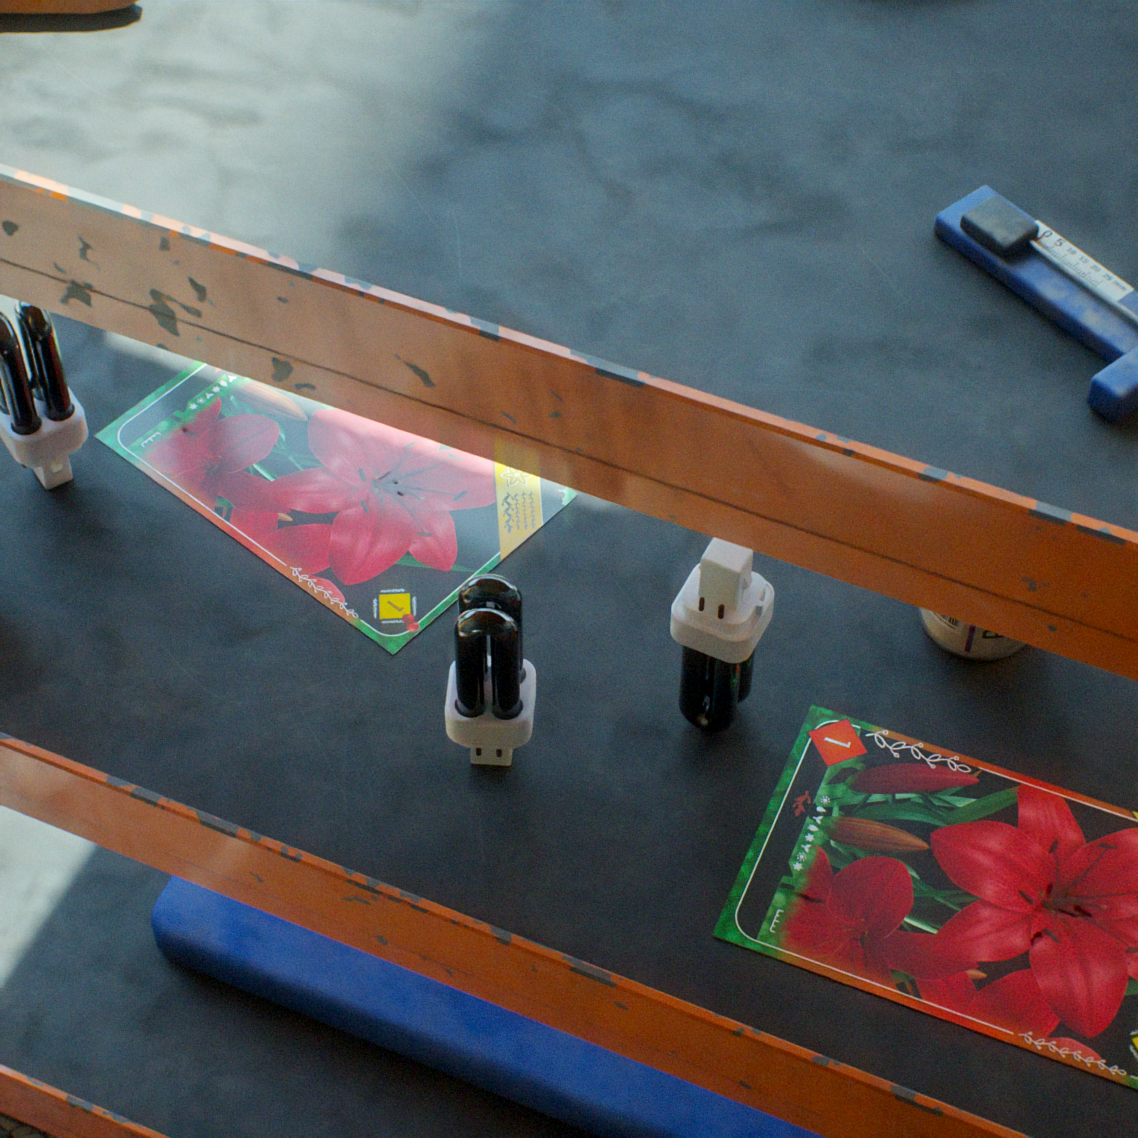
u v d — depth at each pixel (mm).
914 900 987
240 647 1067
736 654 979
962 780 1025
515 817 1011
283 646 1067
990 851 1002
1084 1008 956
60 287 737
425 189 759
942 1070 939
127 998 1357
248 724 1040
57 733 1036
